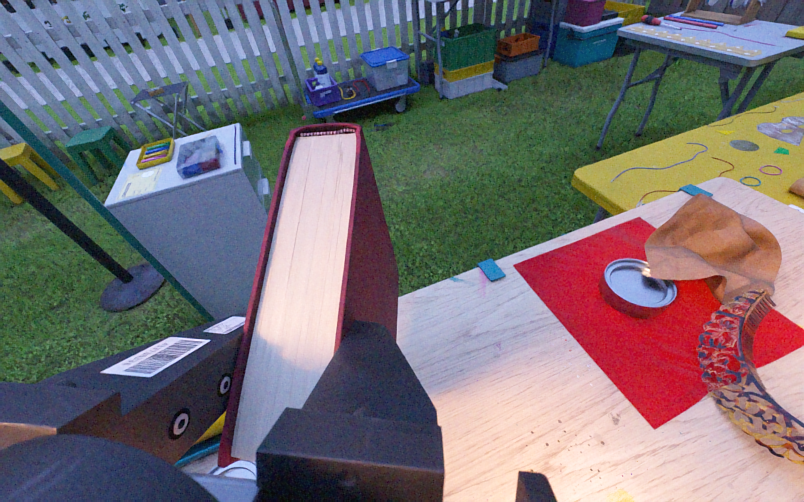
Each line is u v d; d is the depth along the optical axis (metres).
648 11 3.491
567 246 0.481
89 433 0.067
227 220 1.053
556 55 2.939
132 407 0.078
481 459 0.311
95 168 2.519
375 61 2.397
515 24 3.113
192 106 2.619
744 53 1.166
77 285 1.617
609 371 0.352
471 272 0.469
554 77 2.703
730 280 0.403
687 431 0.307
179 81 2.484
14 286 1.695
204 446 0.346
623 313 0.393
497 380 0.360
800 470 0.278
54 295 1.599
